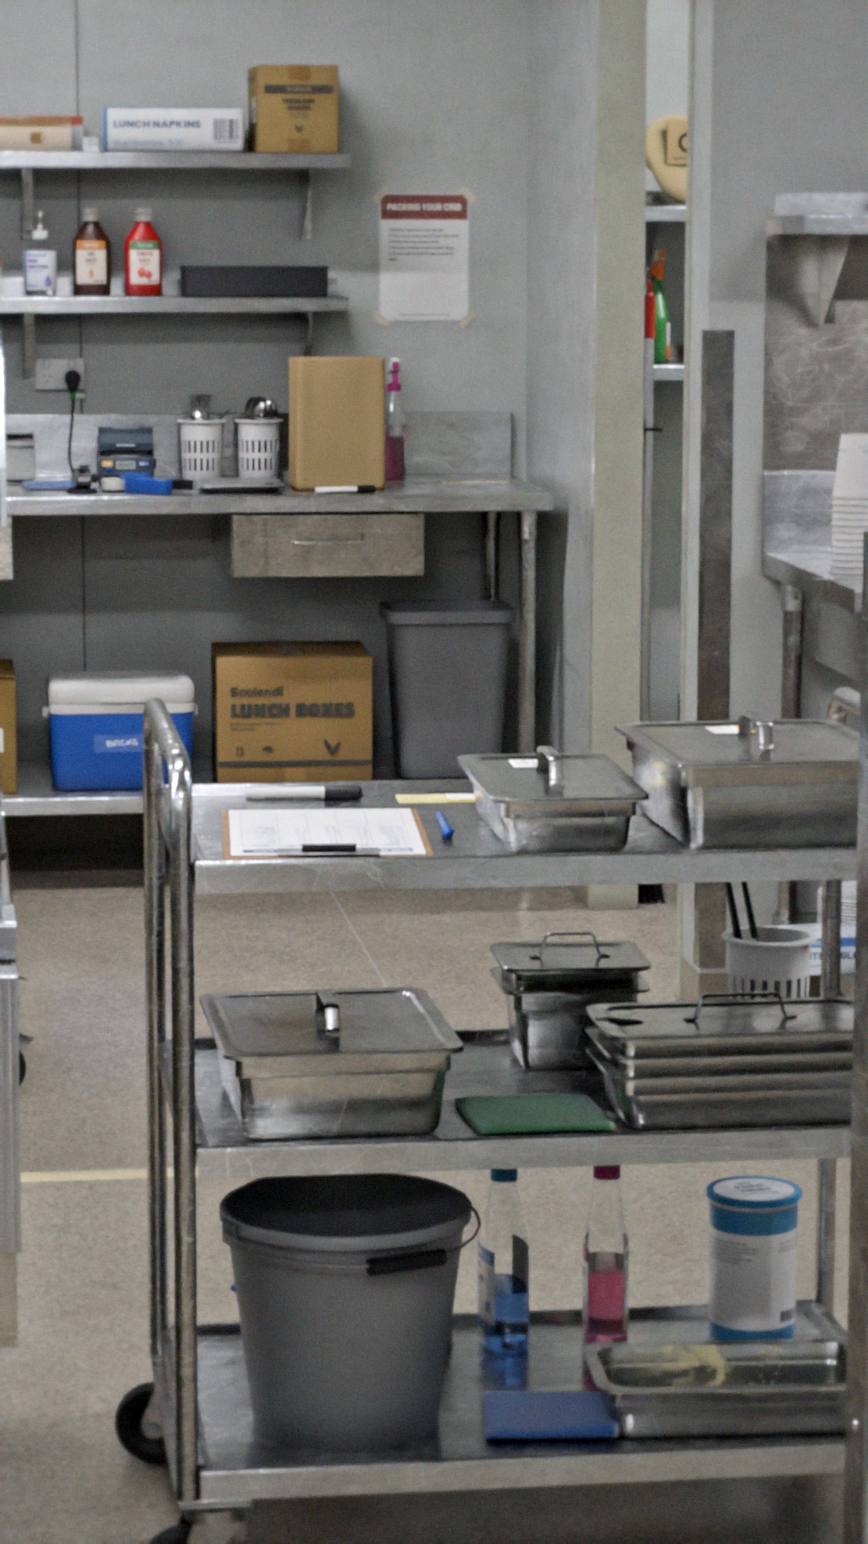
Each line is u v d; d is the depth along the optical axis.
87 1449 4.461
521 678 8.198
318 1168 3.857
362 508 8.052
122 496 7.980
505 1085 4.167
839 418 6.676
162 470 8.596
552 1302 5.071
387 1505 4.269
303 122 8.276
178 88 8.489
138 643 8.674
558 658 8.316
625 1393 3.992
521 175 8.630
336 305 8.357
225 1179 5.715
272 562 8.039
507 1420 4.061
